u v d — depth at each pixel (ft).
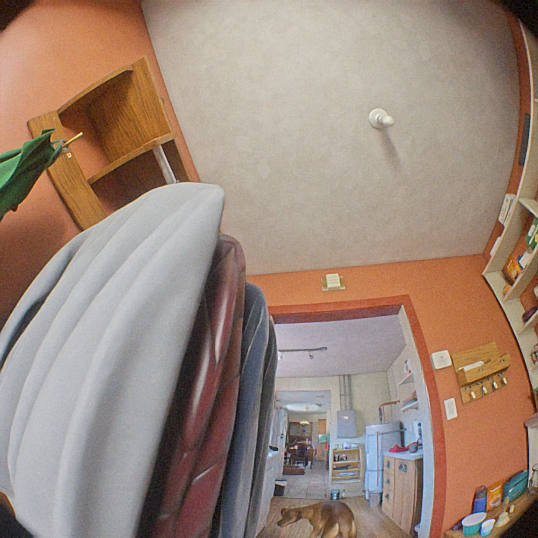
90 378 0.258
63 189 1.202
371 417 9.156
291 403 20.193
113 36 1.109
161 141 1.360
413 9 0.923
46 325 0.546
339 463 7.704
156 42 1.878
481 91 1.514
